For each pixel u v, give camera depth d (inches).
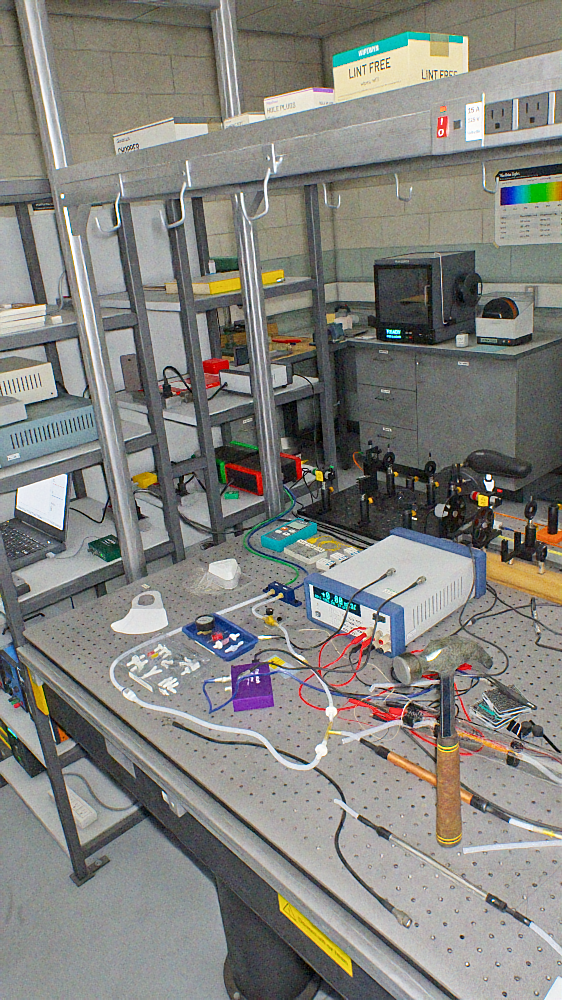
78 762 97.00
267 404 83.16
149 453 105.36
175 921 77.70
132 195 54.76
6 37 145.91
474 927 35.88
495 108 30.94
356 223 208.11
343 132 38.70
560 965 33.75
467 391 168.53
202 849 50.52
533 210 168.77
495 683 51.12
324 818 43.13
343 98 40.66
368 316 204.47
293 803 44.44
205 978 71.58
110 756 59.02
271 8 163.20
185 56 172.31
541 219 168.03
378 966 35.00
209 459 82.91
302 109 43.55
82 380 96.05
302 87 196.73
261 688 53.59
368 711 51.75
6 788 98.80
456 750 38.10
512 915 35.99
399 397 184.29
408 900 37.59
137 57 164.64
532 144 51.22
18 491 90.00
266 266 201.51
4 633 91.21
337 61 40.21
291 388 90.99
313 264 87.68
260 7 161.96
